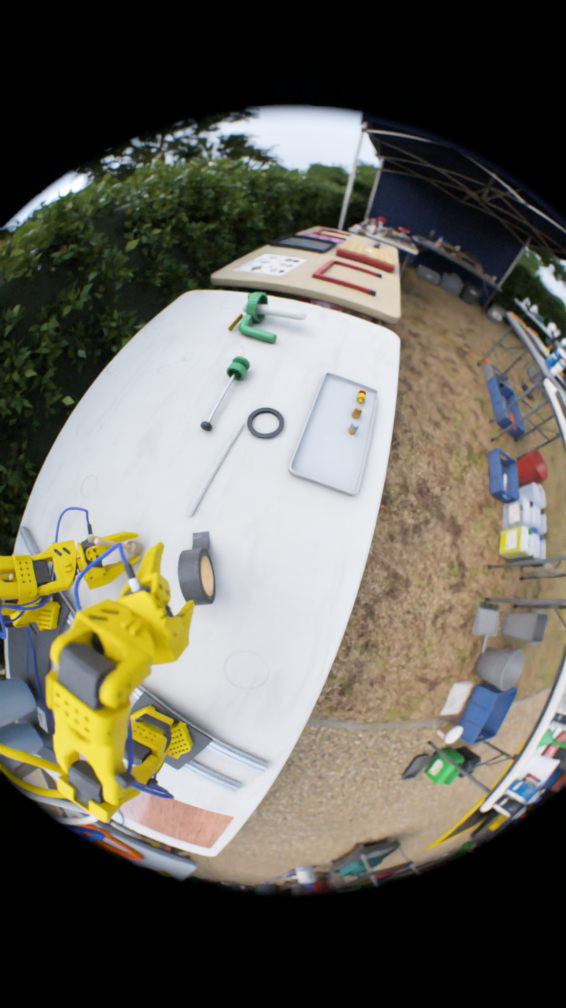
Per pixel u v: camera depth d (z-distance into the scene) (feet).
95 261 0.917
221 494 1.189
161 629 0.474
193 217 1.445
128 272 1.219
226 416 1.322
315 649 1.011
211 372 1.418
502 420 4.657
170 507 1.146
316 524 1.188
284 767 2.360
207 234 1.803
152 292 1.970
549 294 4.156
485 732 2.161
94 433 1.227
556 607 2.212
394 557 3.632
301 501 1.215
